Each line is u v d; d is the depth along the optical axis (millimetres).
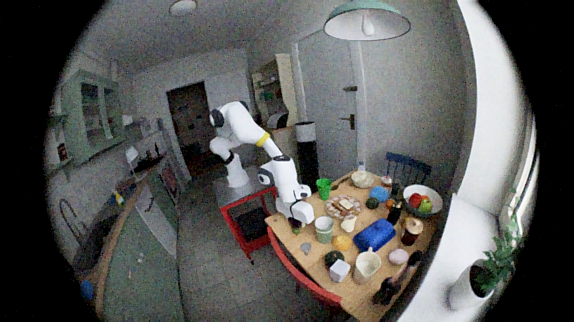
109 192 839
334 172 1917
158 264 754
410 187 667
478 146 260
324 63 1387
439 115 681
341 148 1675
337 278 370
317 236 566
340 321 638
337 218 663
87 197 453
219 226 1708
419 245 419
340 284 392
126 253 450
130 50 870
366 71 1051
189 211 2023
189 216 1911
